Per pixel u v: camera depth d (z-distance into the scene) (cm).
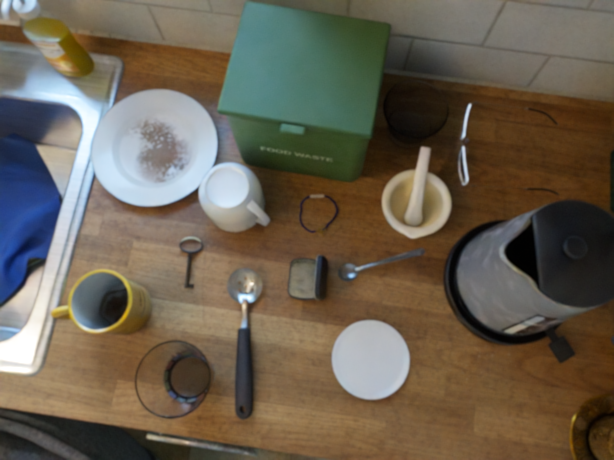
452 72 82.1
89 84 83.4
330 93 63.1
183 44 85.1
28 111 86.8
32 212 93.0
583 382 71.9
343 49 64.7
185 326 74.0
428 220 76.3
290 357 72.8
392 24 72.9
